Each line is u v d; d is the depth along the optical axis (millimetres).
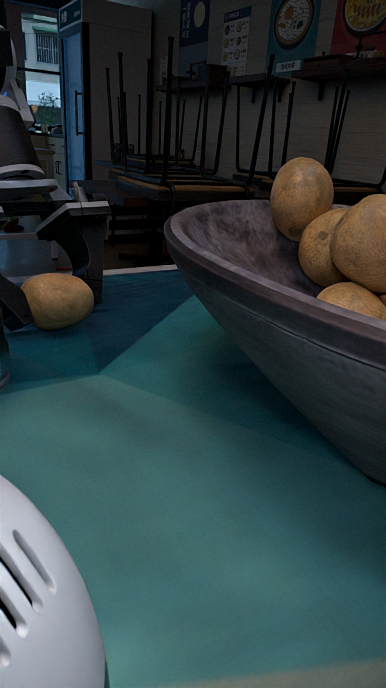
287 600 151
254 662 132
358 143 2458
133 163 3287
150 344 330
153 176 1813
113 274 488
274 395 274
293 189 291
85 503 185
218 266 170
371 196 245
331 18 2482
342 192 1966
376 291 254
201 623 142
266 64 2936
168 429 235
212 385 280
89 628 76
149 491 193
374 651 137
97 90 3943
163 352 319
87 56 3815
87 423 236
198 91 3598
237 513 185
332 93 2550
